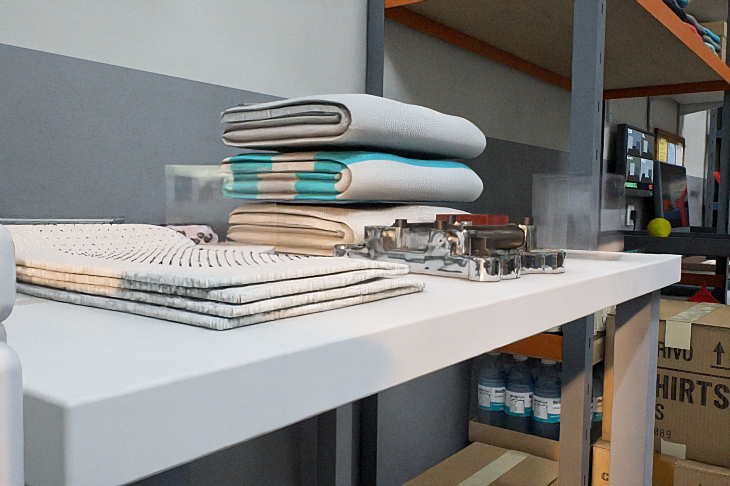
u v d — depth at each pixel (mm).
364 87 1326
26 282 469
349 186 758
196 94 1001
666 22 1396
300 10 1170
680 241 1772
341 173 776
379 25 1297
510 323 476
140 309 371
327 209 803
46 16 816
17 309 386
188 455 252
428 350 388
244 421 274
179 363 265
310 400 307
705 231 3254
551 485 1406
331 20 1237
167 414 244
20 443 133
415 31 1461
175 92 971
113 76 891
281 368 290
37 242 523
